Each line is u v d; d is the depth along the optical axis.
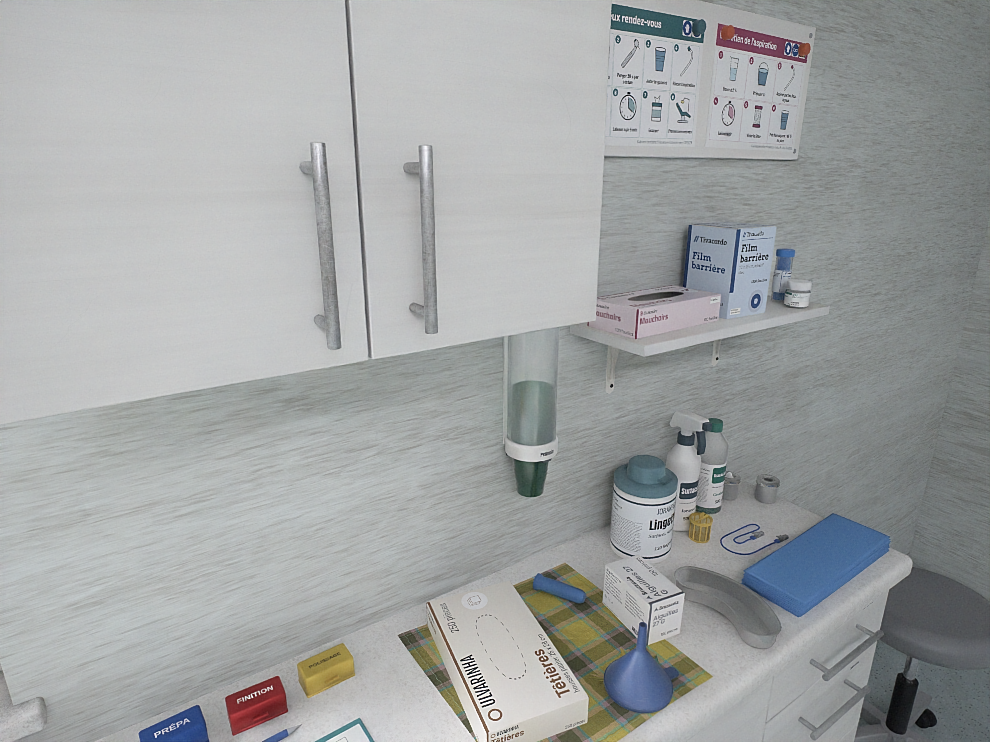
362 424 0.924
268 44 0.469
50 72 0.402
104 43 0.414
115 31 0.416
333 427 0.898
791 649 0.987
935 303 1.989
